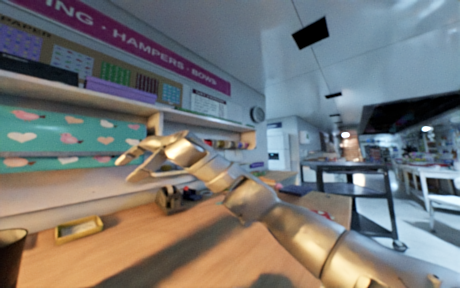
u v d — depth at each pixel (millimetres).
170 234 446
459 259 1191
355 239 124
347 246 118
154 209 640
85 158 450
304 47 996
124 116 663
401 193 3027
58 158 409
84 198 541
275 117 3066
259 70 1279
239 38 916
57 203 492
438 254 1249
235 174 199
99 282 283
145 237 431
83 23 597
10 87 390
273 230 164
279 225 160
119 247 386
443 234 1545
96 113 591
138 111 629
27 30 477
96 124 482
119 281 285
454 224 1752
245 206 182
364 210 2178
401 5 714
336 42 955
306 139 2808
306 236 134
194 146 195
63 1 559
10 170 351
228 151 1186
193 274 300
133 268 316
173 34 881
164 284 278
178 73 915
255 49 1015
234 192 202
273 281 283
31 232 459
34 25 493
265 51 1036
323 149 4862
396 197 2771
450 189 2565
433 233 1565
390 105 7826
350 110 2568
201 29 846
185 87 931
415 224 1758
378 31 868
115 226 496
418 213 2063
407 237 1496
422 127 4532
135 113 661
